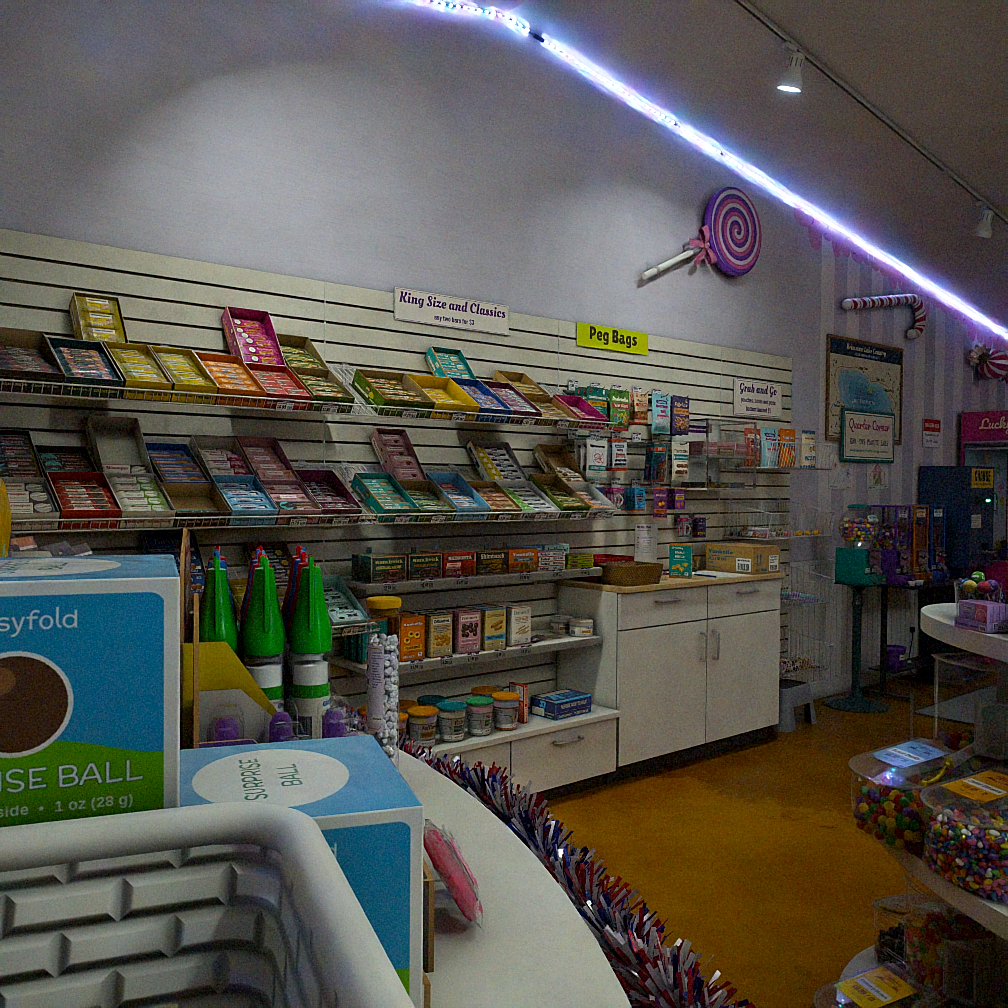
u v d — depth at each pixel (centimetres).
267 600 72.9
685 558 444.3
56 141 294.3
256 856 27.6
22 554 82.2
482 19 401.7
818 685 580.0
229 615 73.1
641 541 471.0
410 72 378.7
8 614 27.2
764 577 467.8
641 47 421.1
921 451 660.9
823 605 582.8
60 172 295.2
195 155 322.8
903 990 175.8
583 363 442.4
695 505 498.1
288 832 26.1
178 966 27.0
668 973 53.5
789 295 553.0
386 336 371.8
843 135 474.4
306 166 349.9
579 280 442.1
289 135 345.2
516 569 379.1
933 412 671.2
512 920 56.0
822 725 515.4
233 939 27.4
